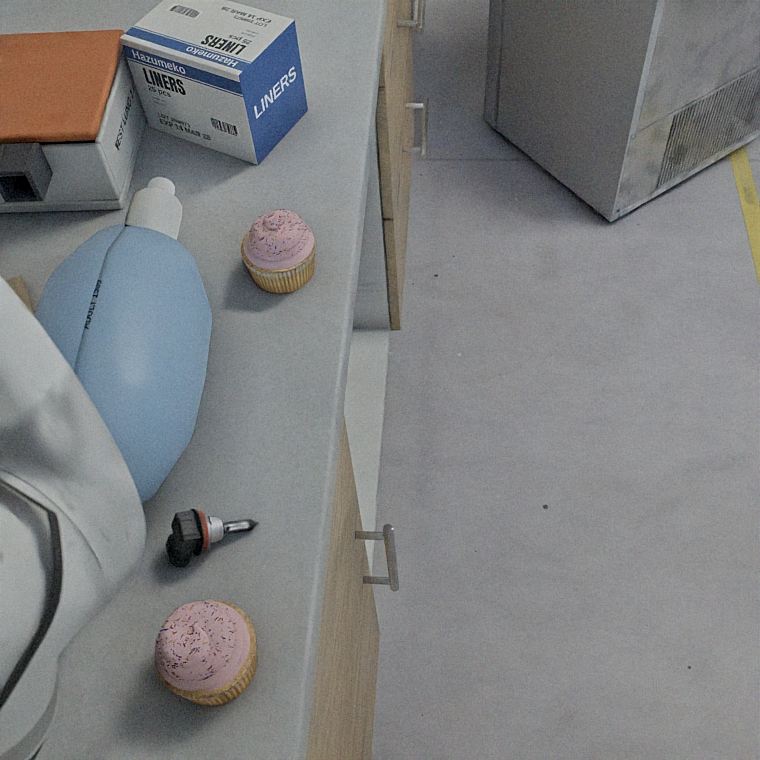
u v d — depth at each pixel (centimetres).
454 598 153.3
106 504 33.6
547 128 201.7
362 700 114.1
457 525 161.1
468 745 139.6
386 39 127.4
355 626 103.7
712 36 173.3
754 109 202.9
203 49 78.9
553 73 190.1
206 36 80.0
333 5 99.3
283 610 59.5
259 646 58.2
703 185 207.1
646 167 192.2
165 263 63.4
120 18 100.0
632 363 179.5
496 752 138.8
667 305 187.5
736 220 200.3
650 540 157.5
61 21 100.3
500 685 144.6
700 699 141.7
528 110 204.3
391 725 141.9
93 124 75.8
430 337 185.9
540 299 190.2
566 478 165.4
